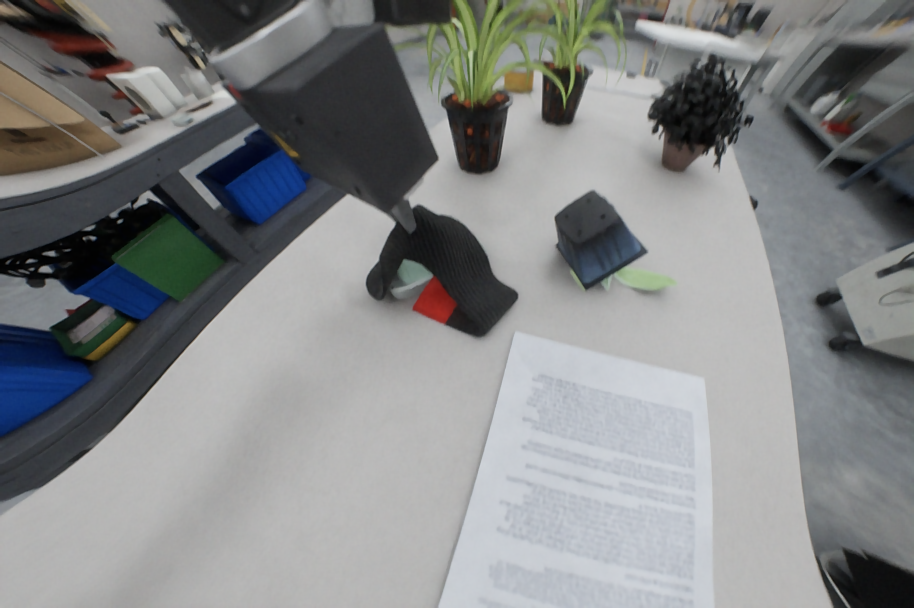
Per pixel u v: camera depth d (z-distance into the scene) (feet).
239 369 0.877
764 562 0.533
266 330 0.967
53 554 0.571
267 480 0.683
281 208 4.530
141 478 0.659
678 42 3.225
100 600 0.522
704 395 0.793
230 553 0.572
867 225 5.605
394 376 0.864
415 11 0.394
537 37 18.292
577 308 0.995
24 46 5.869
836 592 2.115
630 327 0.945
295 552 0.586
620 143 1.744
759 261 1.120
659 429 0.746
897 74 5.846
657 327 0.941
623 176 1.500
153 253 2.862
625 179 1.482
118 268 2.748
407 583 0.559
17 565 0.567
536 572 0.569
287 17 0.278
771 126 9.357
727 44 3.355
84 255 2.603
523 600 0.535
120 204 2.252
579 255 0.892
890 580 1.797
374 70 0.338
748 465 0.667
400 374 0.868
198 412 0.786
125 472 0.667
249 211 4.002
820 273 4.646
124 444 0.712
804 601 0.494
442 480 0.696
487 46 1.072
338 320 0.987
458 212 1.322
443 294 1.009
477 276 1.019
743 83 7.324
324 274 1.117
